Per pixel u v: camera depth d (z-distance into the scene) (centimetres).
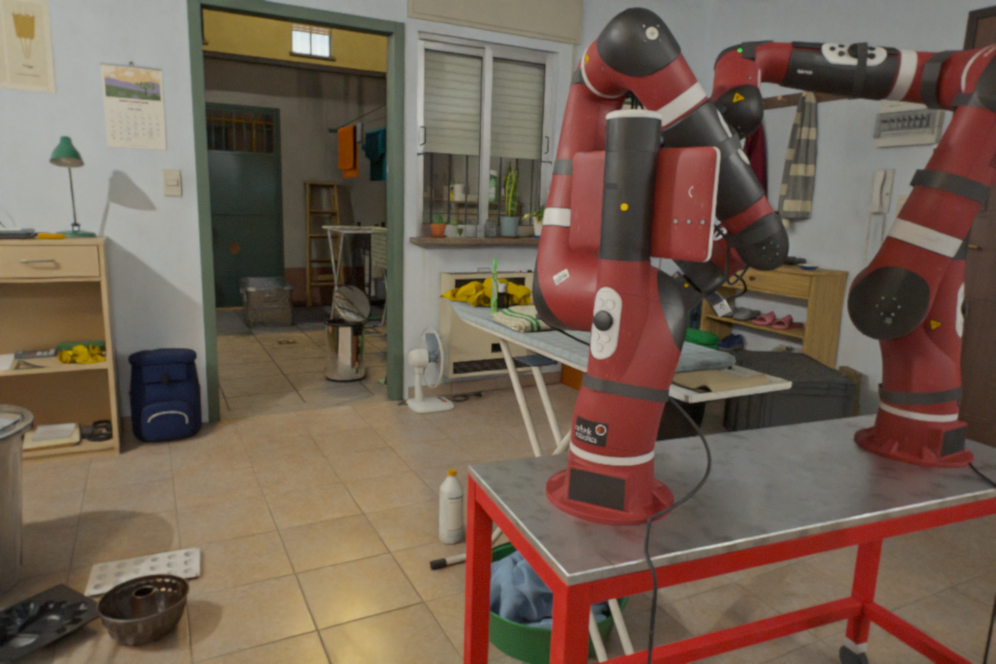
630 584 91.3
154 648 173.1
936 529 252.8
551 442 330.9
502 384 422.6
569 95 121.2
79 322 309.0
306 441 321.6
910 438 131.8
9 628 174.6
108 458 293.9
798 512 107.1
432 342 364.6
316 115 679.7
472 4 367.0
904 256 113.1
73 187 300.1
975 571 223.8
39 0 282.6
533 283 121.7
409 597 198.5
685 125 105.2
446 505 226.9
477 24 371.0
